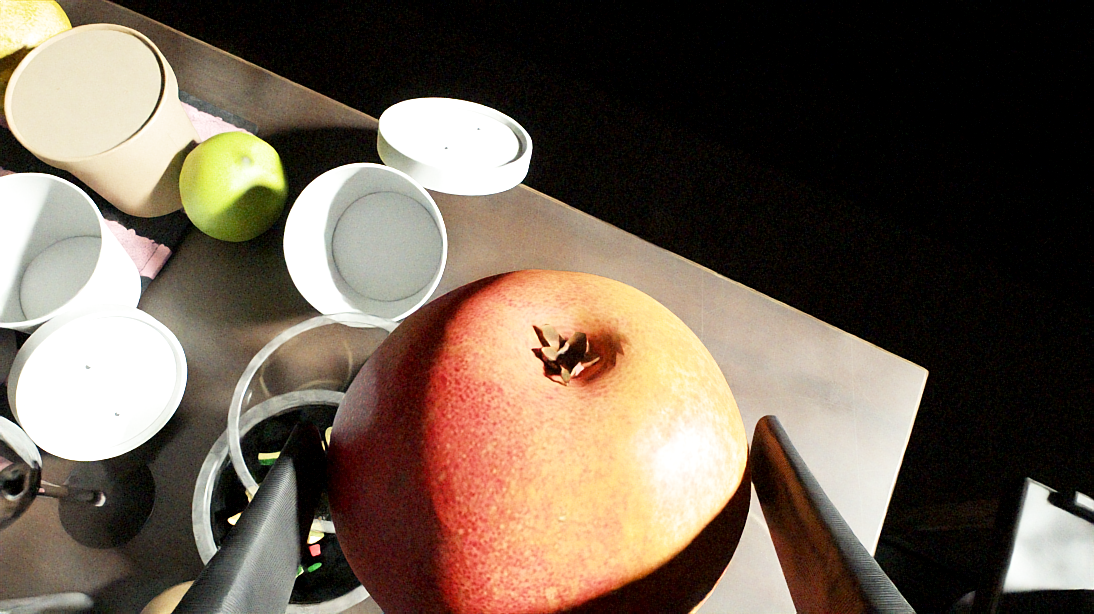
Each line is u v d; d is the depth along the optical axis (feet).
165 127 1.348
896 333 4.816
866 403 1.558
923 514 2.150
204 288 1.545
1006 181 5.250
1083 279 5.038
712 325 1.592
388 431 0.336
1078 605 1.636
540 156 5.060
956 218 5.123
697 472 0.330
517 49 5.328
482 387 0.326
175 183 1.501
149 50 1.363
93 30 1.371
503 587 0.317
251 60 5.160
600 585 0.323
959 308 4.904
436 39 5.312
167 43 1.730
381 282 1.535
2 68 1.459
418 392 0.334
